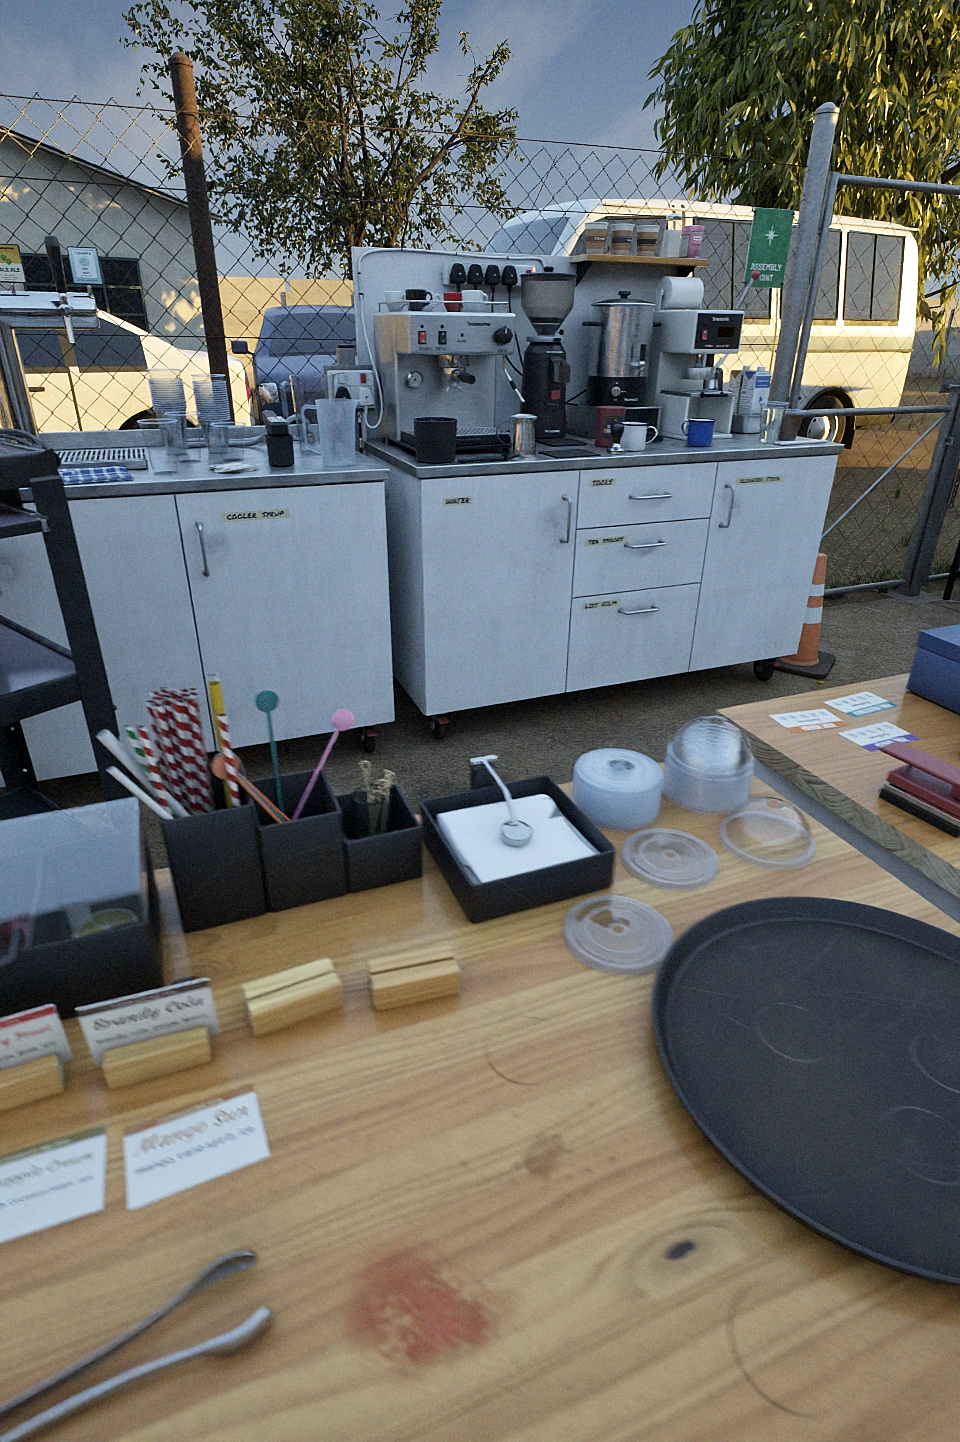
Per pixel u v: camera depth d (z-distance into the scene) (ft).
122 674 6.785
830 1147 1.682
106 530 6.262
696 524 8.390
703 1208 1.581
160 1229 1.534
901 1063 1.877
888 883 2.516
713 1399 1.299
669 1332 1.385
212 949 2.220
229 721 7.337
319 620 7.251
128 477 6.241
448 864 2.435
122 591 6.500
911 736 3.425
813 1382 1.322
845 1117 1.746
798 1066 1.866
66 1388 1.304
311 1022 1.991
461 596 7.698
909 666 10.612
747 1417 1.278
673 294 8.781
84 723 6.839
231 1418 1.270
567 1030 1.977
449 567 7.519
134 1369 1.328
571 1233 1.535
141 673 6.843
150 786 2.125
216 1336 1.373
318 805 2.570
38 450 4.168
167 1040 1.841
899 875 2.896
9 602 6.217
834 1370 1.337
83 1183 1.610
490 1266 1.479
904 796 2.889
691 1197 1.601
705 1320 1.403
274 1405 1.286
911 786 2.855
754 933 2.275
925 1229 1.531
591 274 8.860
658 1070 1.873
